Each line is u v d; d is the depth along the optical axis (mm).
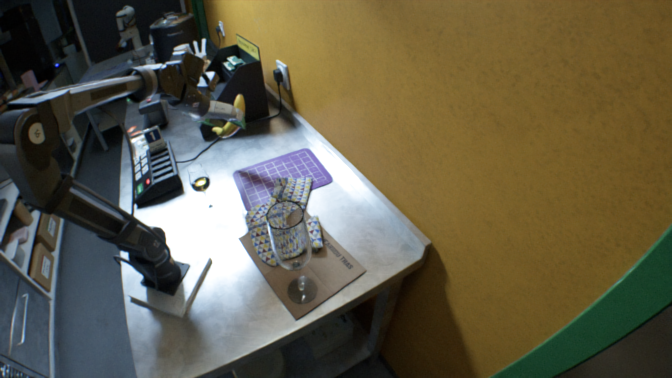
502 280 439
